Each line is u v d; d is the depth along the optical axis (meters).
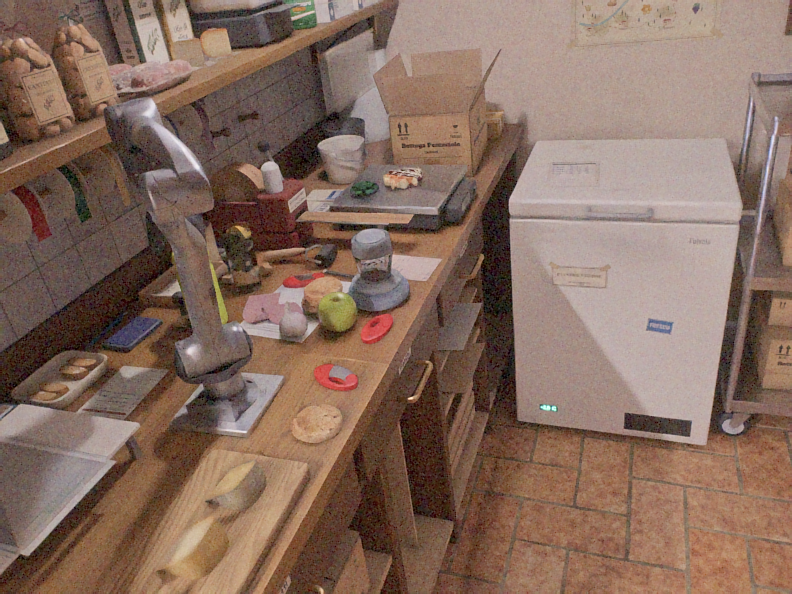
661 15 2.039
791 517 1.851
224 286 1.529
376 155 2.230
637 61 2.129
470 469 2.026
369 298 1.333
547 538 1.888
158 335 1.372
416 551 1.784
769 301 2.077
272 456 1.016
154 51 1.438
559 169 2.017
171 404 1.161
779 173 2.160
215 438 1.068
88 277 1.389
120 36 1.394
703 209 1.703
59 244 1.314
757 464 2.029
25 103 0.998
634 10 2.056
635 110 2.207
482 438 2.271
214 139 1.768
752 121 2.026
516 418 2.337
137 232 1.517
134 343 1.337
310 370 1.200
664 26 2.051
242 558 0.834
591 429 2.190
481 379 2.171
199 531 0.844
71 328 1.343
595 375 2.076
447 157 1.934
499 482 2.090
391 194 1.700
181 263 0.886
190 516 0.906
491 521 1.963
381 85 1.908
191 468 1.014
